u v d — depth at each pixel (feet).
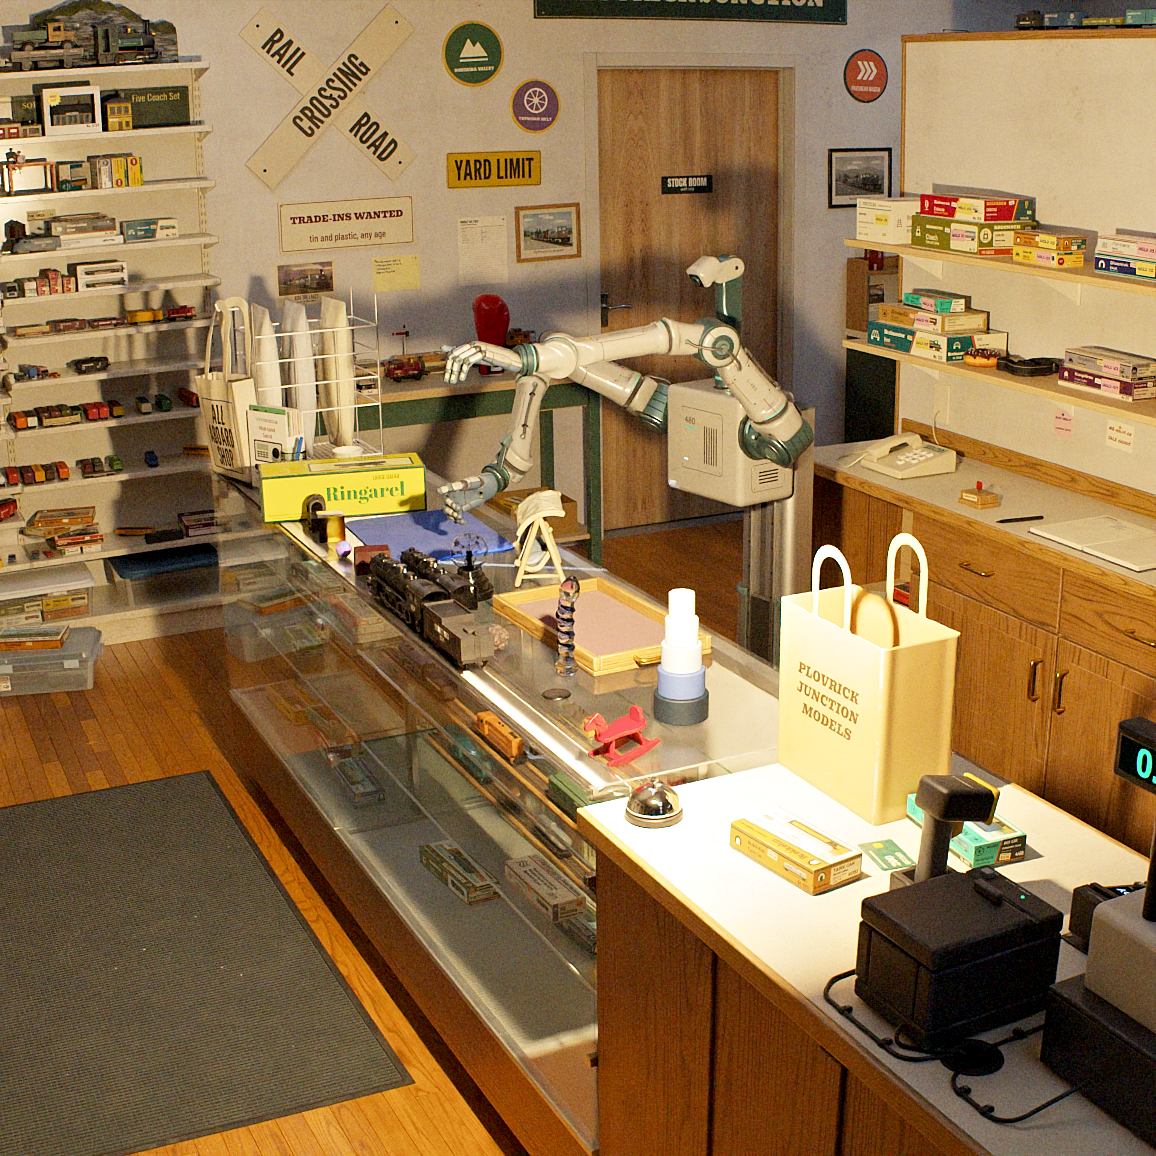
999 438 14.670
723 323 10.612
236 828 14.362
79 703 17.423
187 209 19.397
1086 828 7.353
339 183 20.153
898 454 14.564
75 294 18.271
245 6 18.957
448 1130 10.084
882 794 7.402
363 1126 10.125
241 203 19.678
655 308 23.040
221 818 14.559
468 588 10.483
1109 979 5.271
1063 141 13.180
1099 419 13.396
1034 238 12.765
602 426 23.213
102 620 19.097
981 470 14.534
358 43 19.635
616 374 12.145
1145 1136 5.044
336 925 12.690
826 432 24.518
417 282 20.997
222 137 19.326
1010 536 12.471
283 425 13.248
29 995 11.587
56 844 14.037
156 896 13.114
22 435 18.466
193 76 18.898
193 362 19.184
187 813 14.660
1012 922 5.660
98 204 18.896
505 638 9.563
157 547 19.466
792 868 6.903
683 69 22.139
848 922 6.591
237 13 18.941
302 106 19.570
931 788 6.470
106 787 15.269
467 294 21.359
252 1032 11.166
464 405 19.992
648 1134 7.774
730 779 8.003
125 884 13.310
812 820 7.531
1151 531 12.331
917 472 14.228
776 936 6.501
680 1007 7.220
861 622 8.083
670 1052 7.392
